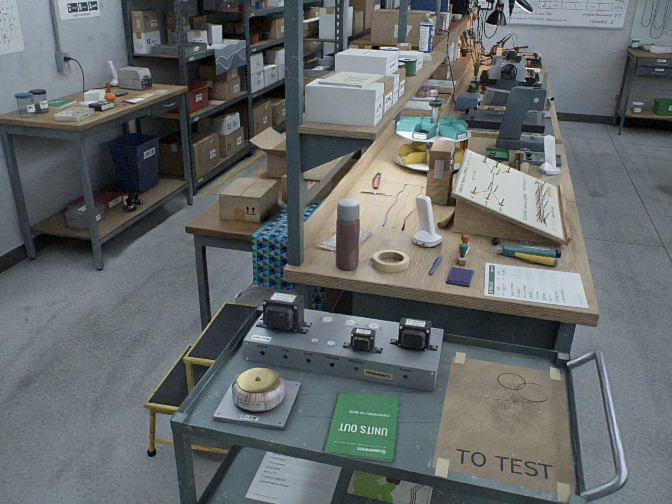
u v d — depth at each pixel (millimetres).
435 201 2396
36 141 3885
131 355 2999
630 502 2241
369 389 1483
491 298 1735
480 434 1349
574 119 7667
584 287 1805
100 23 4334
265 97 6943
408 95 2129
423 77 2467
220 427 1353
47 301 3448
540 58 5994
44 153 3967
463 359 1603
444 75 4448
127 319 3295
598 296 3632
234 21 6119
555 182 2671
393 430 1343
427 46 3023
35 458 2375
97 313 3344
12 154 3623
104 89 4308
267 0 6217
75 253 4008
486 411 1419
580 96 7546
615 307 3519
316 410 1410
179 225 4460
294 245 1863
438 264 1907
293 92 1670
